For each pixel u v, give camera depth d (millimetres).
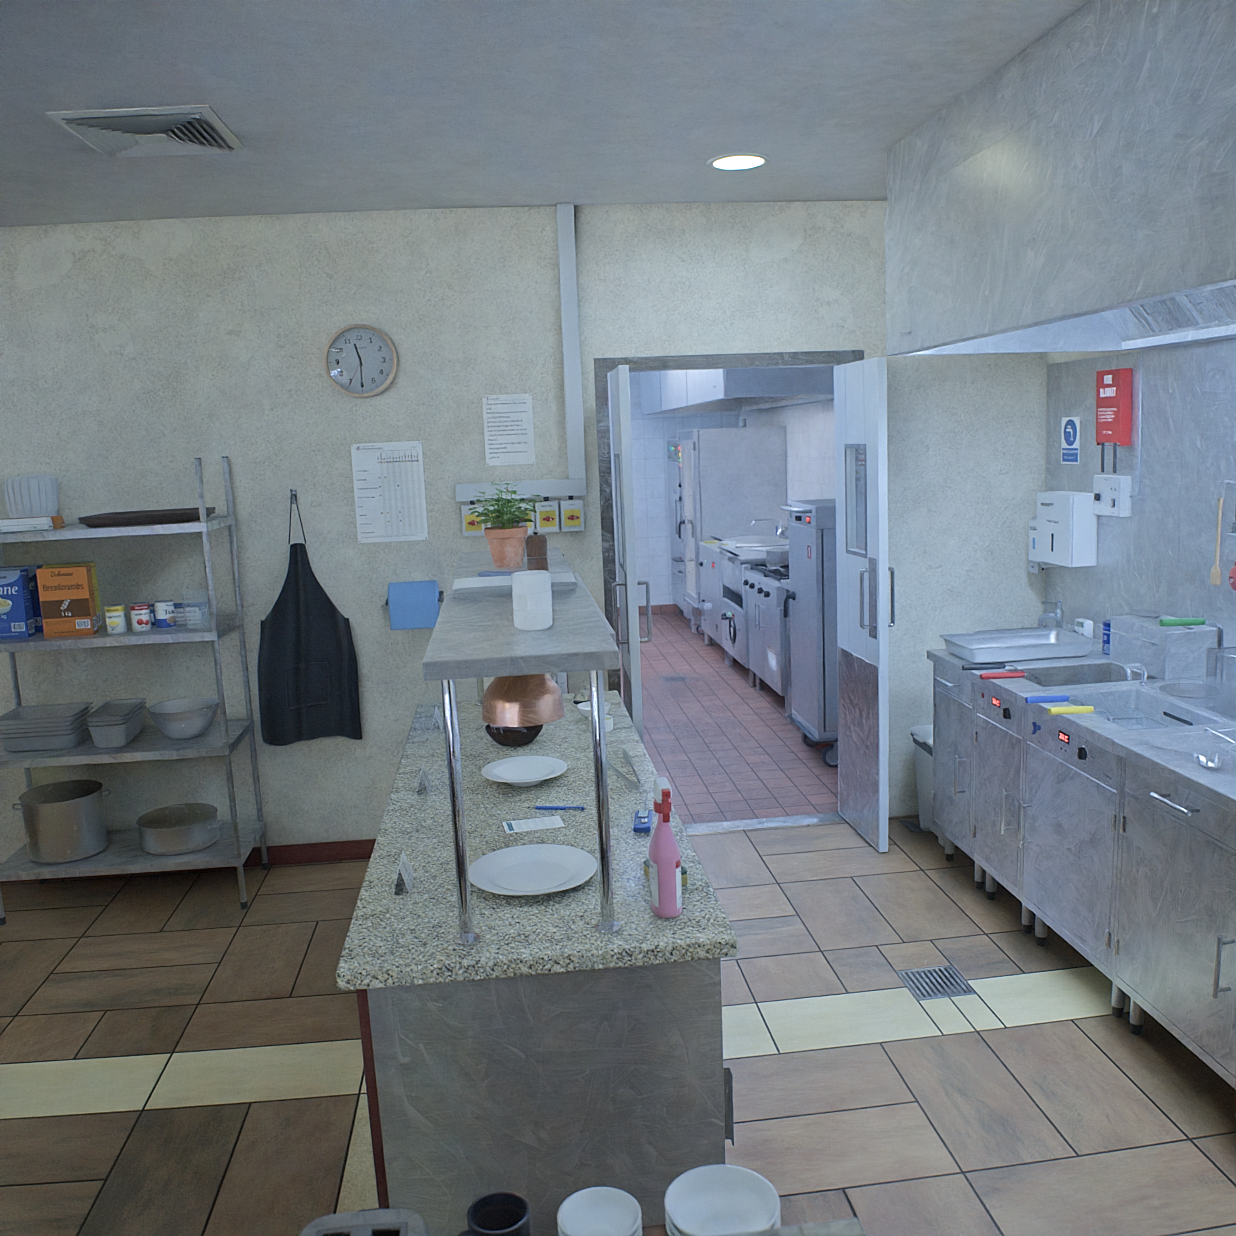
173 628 4289
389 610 4518
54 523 4169
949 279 3351
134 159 3466
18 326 4368
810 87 3080
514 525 3326
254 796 4770
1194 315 3532
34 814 4268
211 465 4538
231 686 4687
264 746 4741
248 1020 3478
